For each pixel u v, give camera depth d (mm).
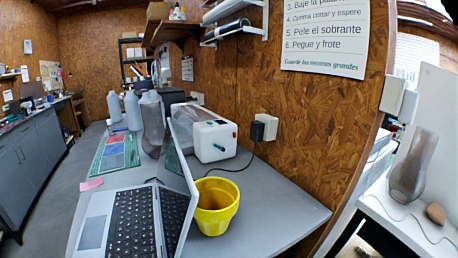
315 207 394
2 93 1146
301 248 506
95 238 290
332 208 381
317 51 321
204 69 921
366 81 248
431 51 1506
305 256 491
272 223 360
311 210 388
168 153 312
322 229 418
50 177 1723
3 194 780
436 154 259
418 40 1711
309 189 446
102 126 3588
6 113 1274
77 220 342
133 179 506
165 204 283
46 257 827
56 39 2608
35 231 994
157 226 333
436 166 262
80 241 277
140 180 502
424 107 273
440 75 192
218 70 777
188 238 328
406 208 299
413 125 320
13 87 1381
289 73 420
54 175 1768
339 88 306
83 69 3352
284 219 369
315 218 364
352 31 231
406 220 266
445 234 179
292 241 315
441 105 217
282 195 444
